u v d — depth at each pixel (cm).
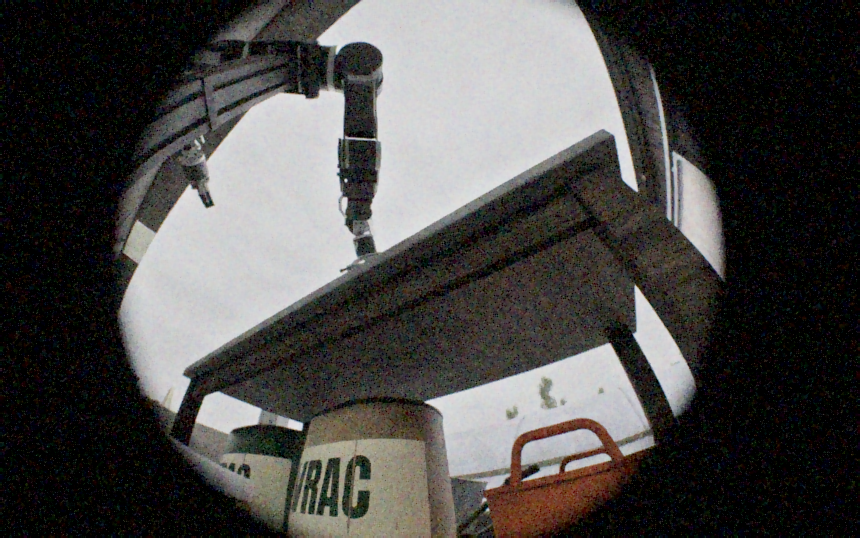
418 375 82.5
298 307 58.8
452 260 44.5
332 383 85.7
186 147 50.0
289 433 70.6
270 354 61.7
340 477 44.1
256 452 64.3
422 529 37.8
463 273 41.1
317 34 192.3
